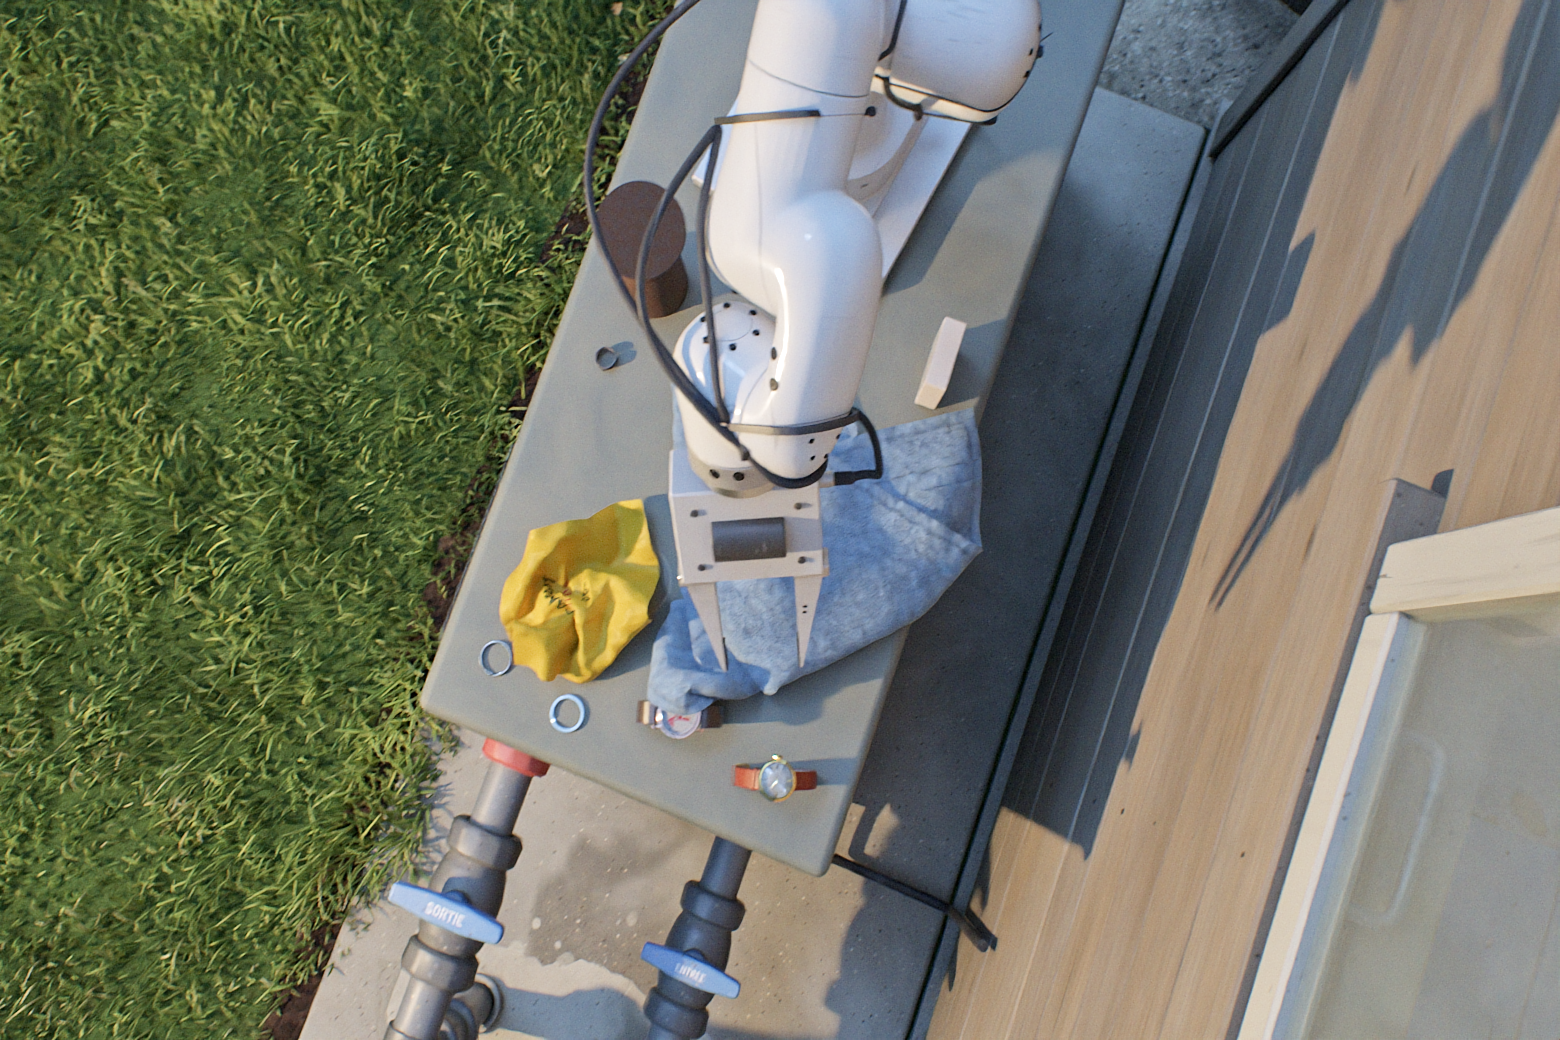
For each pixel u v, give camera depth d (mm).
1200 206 2151
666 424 1423
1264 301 1574
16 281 2191
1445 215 1115
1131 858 1340
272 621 2111
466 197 2201
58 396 2166
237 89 2212
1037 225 1441
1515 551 757
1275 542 1239
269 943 2086
